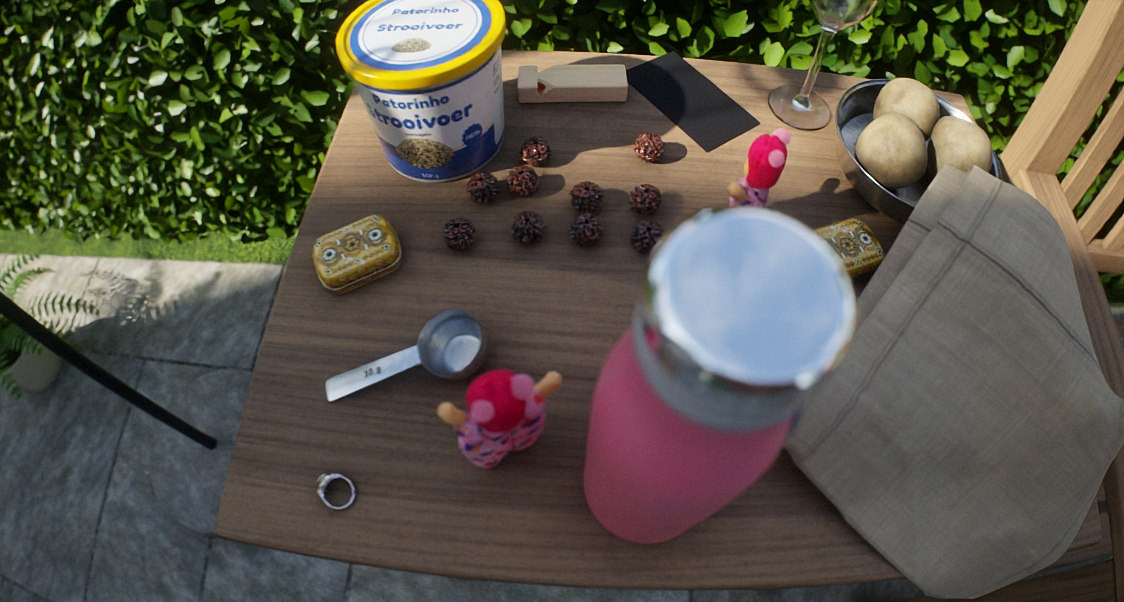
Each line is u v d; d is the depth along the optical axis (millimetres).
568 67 476
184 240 1313
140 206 1207
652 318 134
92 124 987
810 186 433
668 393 144
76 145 1110
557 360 363
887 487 295
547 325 375
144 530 954
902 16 740
